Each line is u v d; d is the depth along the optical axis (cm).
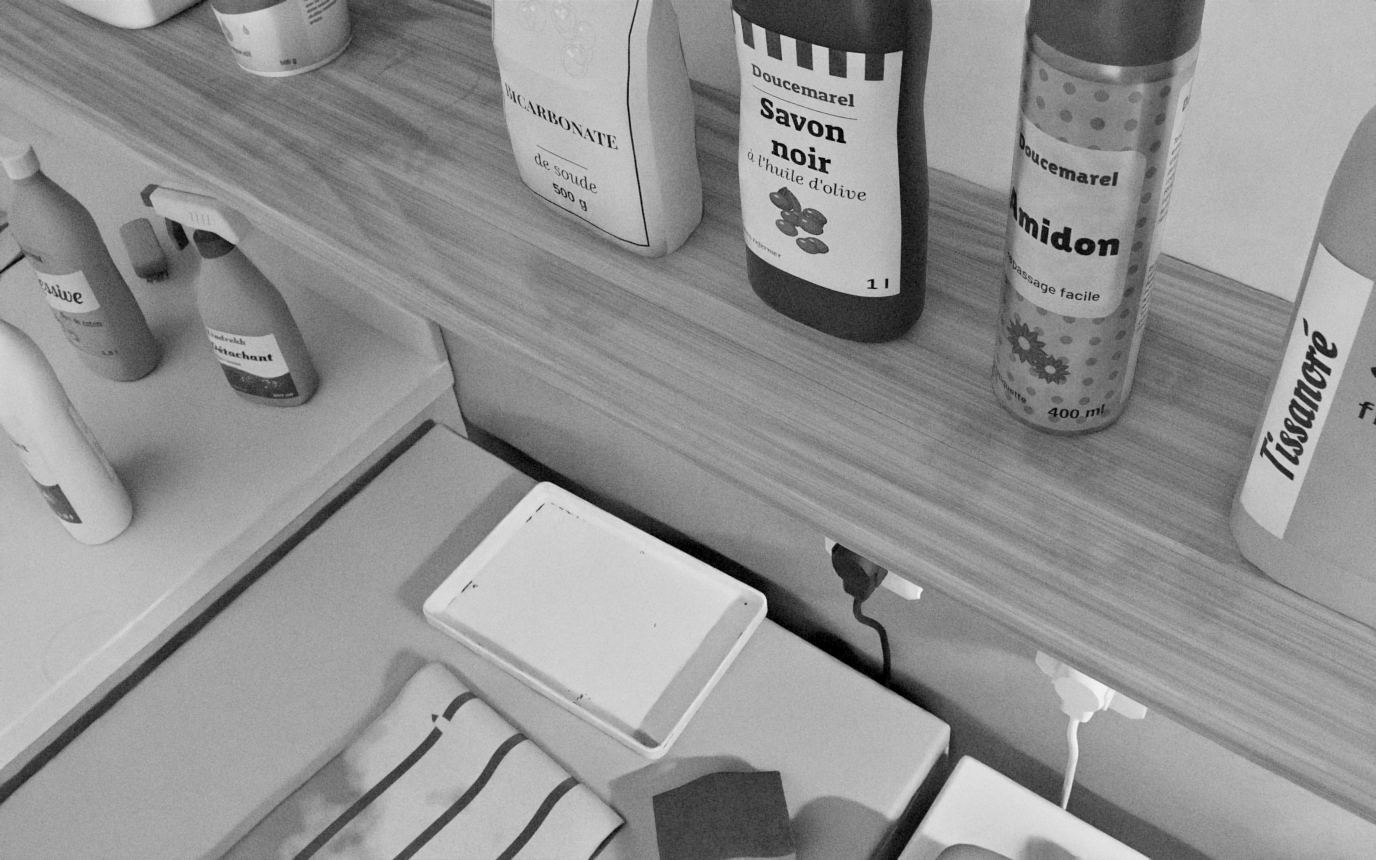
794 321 62.5
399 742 98.2
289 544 116.7
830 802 94.4
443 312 64.8
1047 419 55.5
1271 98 57.3
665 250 65.9
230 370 118.9
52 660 99.3
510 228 68.8
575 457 121.9
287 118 78.1
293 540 117.0
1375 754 43.8
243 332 114.5
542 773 94.9
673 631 106.3
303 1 78.9
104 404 122.0
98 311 117.9
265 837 91.9
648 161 62.1
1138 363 59.5
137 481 114.2
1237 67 57.5
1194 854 97.0
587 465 121.3
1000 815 93.1
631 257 66.6
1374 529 44.3
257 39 79.5
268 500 112.2
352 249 67.9
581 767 97.1
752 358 60.6
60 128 156.2
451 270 66.2
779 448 56.2
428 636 106.6
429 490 119.1
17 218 112.6
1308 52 55.0
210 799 95.1
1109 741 94.9
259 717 100.7
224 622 107.9
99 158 153.1
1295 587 48.5
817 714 100.2
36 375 97.7
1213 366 59.2
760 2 51.6
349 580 111.2
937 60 67.9
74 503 104.3
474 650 104.5
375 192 71.8
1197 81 59.1
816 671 103.2
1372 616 46.9
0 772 96.3
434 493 118.8
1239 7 55.8
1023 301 52.5
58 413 100.2
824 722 99.6
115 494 107.6
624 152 61.9
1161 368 59.2
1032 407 55.5
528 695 102.1
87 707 102.1
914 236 57.3
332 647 105.9
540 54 61.9
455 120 77.2
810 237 57.7
